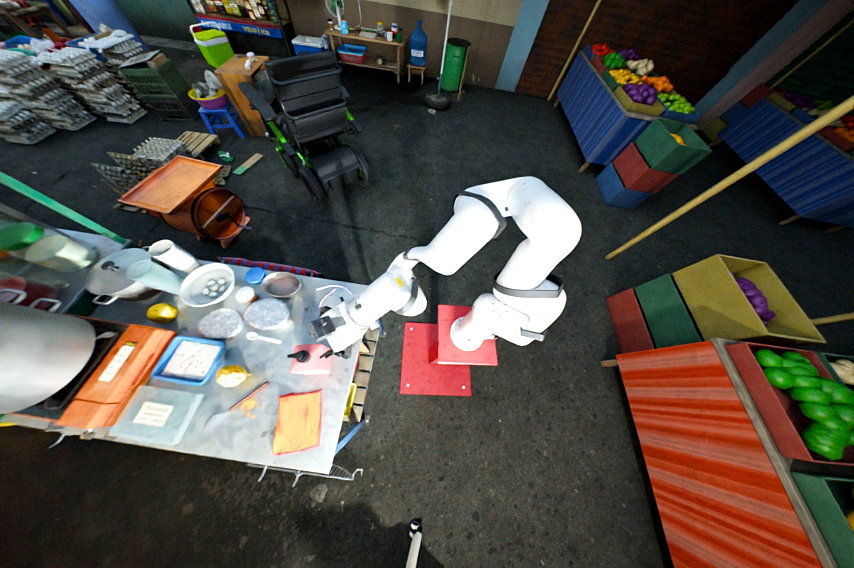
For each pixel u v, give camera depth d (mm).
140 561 950
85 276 735
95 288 677
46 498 1008
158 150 1955
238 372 656
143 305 764
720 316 1170
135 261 728
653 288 1528
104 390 568
